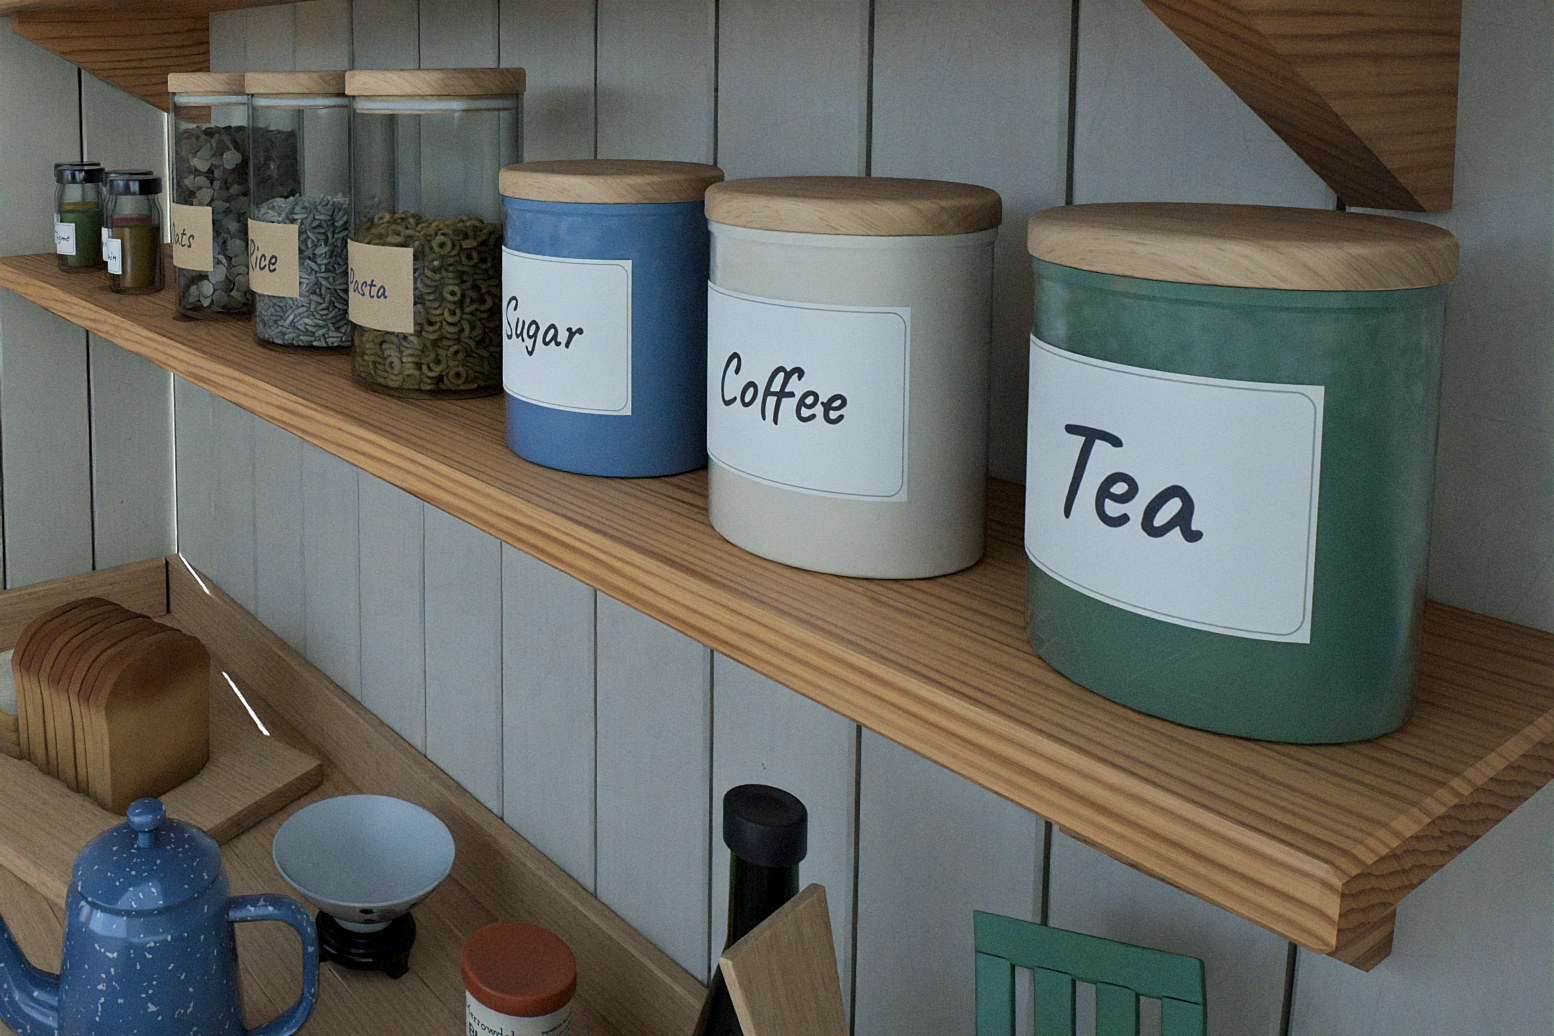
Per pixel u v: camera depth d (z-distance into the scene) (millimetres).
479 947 734
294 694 1139
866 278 443
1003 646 400
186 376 843
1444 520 424
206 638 1307
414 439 630
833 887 654
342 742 1066
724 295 482
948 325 445
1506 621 407
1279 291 329
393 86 689
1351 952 423
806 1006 435
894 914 623
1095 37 517
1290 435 331
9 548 1314
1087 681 369
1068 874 545
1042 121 538
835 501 452
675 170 566
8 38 1279
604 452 564
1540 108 396
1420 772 322
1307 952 464
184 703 1013
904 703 379
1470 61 412
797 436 457
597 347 561
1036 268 388
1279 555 334
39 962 852
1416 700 348
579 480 564
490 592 899
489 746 910
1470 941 418
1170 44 493
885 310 442
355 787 1051
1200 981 447
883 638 407
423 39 935
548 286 571
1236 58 372
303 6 1091
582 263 560
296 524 1153
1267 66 369
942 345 445
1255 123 469
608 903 807
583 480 564
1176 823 313
